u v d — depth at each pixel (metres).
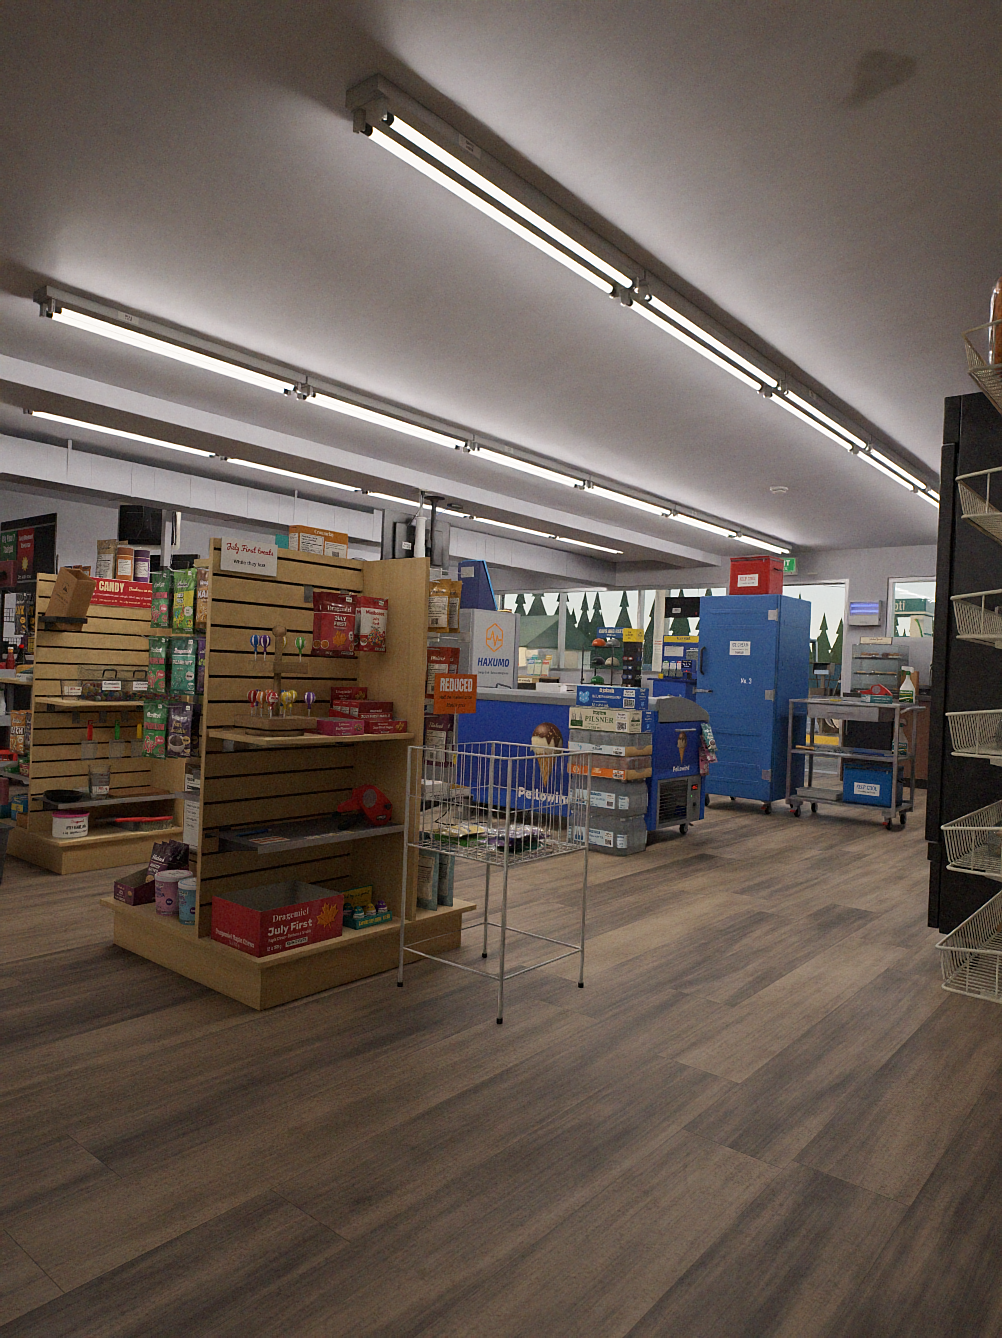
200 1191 1.643
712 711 6.702
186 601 2.974
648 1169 1.776
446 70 2.170
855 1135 1.943
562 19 1.985
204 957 2.679
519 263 3.184
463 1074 2.159
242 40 2.094
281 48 2.116
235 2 1.974
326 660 2.980
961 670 3.091
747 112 2.284
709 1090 2.127
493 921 3.479
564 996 2.705
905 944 3.394
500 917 3.539
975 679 3.062
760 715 6.460
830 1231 1.599
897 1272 1.495
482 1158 1.792
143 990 2.616
